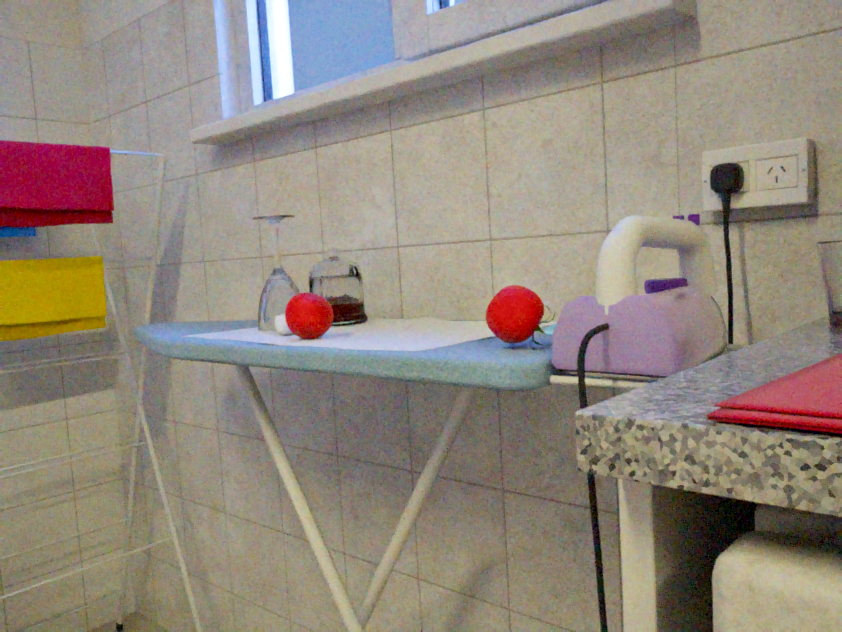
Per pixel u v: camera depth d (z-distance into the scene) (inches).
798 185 31.84
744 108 34.10
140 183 72.84
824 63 31.72
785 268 33.62
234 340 40.09
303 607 61.68
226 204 63.18
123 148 74.43
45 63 75.70
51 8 76.07
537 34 37.92
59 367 77.15
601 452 13.58
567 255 41.20
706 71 35.08
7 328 57.88
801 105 32.49
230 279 63.95
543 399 43.29
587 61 39.17
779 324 34.04
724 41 34.39
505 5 43.30
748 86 33.88
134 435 71.97
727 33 34.26
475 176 44.95
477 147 44.62
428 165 47.40
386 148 49.75
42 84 75.51
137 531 81.30
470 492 47.87
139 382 70.05
